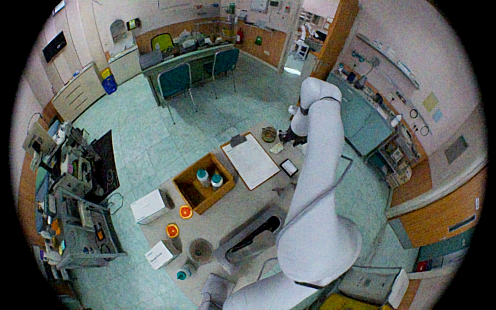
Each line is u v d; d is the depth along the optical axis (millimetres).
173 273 433
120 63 1867
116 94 2070
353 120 1733
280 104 2291
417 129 1033
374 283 485
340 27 917
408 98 1027
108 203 1070
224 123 1910
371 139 1597
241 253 406
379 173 1678
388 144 1637
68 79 933
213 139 1753
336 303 608
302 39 3185
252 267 512
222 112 2016
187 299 761
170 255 403
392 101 1298
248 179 740
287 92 2531
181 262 474
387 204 1513
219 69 1871
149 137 1639
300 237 122
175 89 1530
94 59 1340
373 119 1411
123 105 1907
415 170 1192
